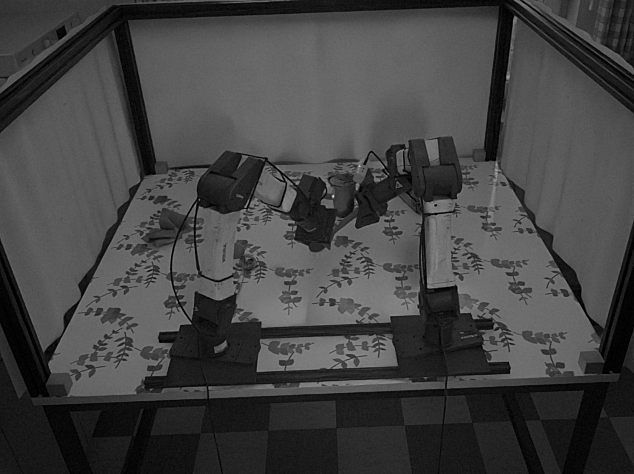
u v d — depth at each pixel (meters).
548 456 2.106
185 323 1.513
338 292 1.599
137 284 1.657
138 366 1.391
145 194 2.093
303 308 1.548
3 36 1.891
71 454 1.435
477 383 1.330
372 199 1.576
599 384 1.355
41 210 1.432
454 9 1.993
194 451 2.170
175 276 1.682
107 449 2.190
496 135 2.169
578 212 1.582
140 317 1.538
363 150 2.248
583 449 1.472
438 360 1.340
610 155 1.373
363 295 1.585
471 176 2.130
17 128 1.333
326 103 2.156
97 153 1.806
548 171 1.747
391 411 2.296
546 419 2.241
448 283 1.308
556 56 1.667
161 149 2.221
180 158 2.257
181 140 2.221
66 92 1.616
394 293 1.588
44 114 1.476
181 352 1.373
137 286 1.649
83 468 1.471
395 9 1.932
